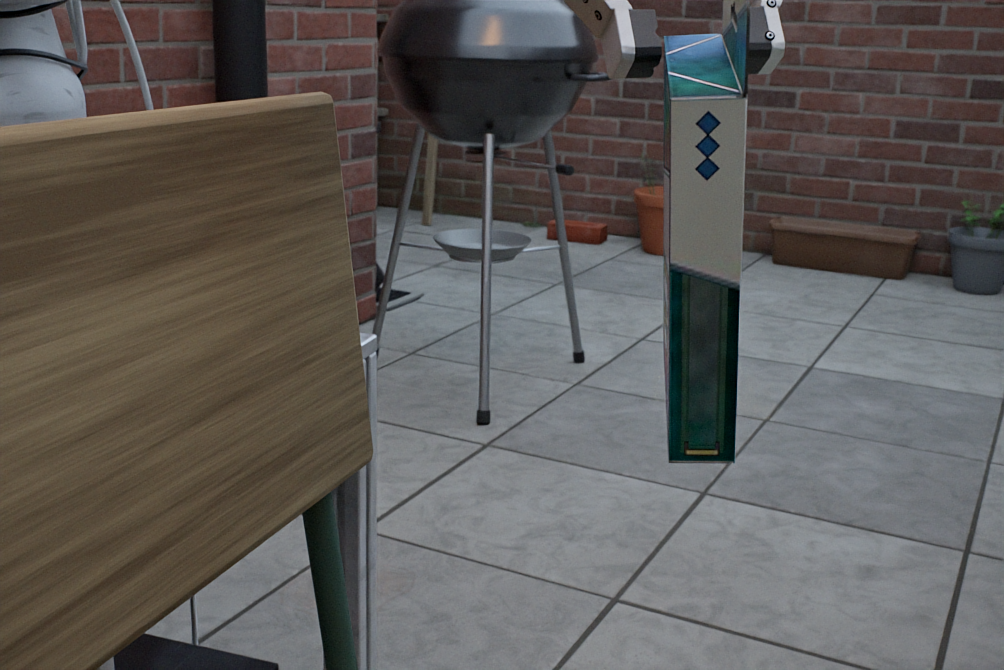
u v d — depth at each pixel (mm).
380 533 1905
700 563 1836
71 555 408
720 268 341
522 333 3095
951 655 1594
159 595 455
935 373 2865
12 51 800
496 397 2581
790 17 3983
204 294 479
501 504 2029
